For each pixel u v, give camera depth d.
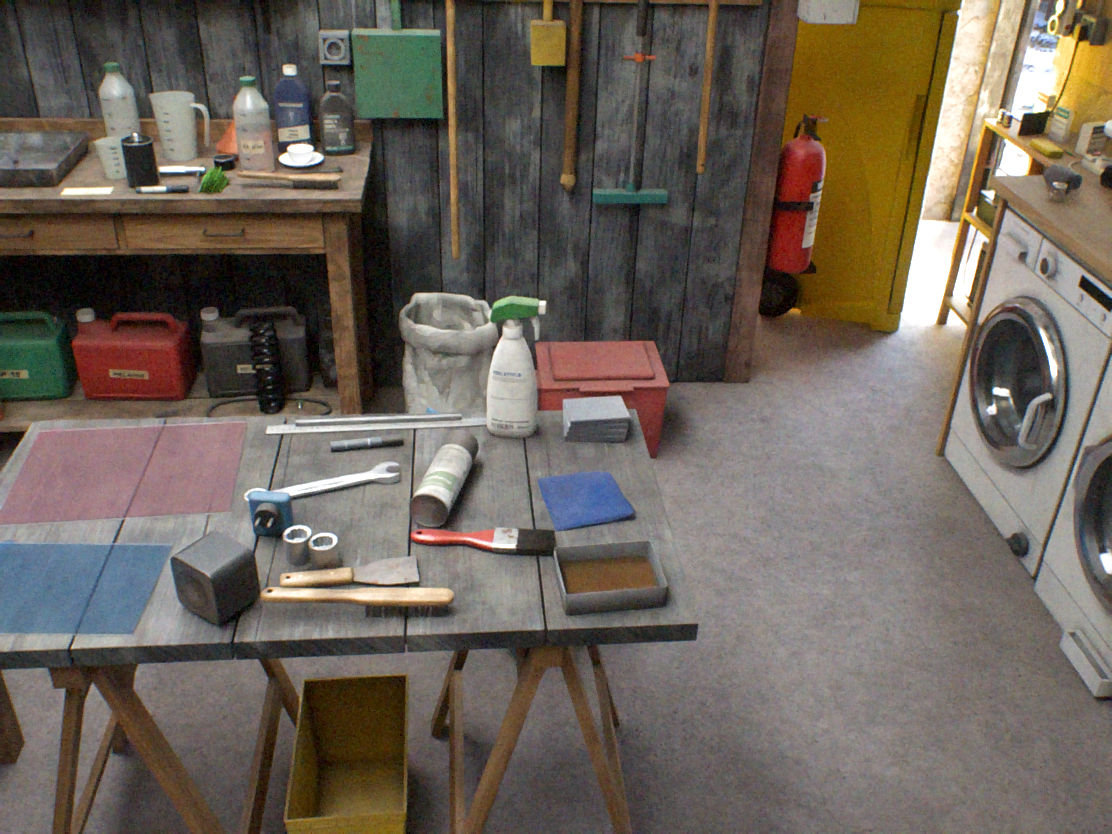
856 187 3.895
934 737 2.385
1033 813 2.218
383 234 3.338
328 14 2.988
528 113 3.182
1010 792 2.262
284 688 2.224
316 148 3.094
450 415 1.974
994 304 3.016
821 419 3.547
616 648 2.593
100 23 2.945
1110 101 3.486
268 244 2.839
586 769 2.277
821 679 2.527
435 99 3.049
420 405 3.177
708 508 3.098
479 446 1.912
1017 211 2.878
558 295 3.501
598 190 3.270
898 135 3.751
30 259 3.270
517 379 1.876
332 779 2.228
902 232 3.950
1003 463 2.984
